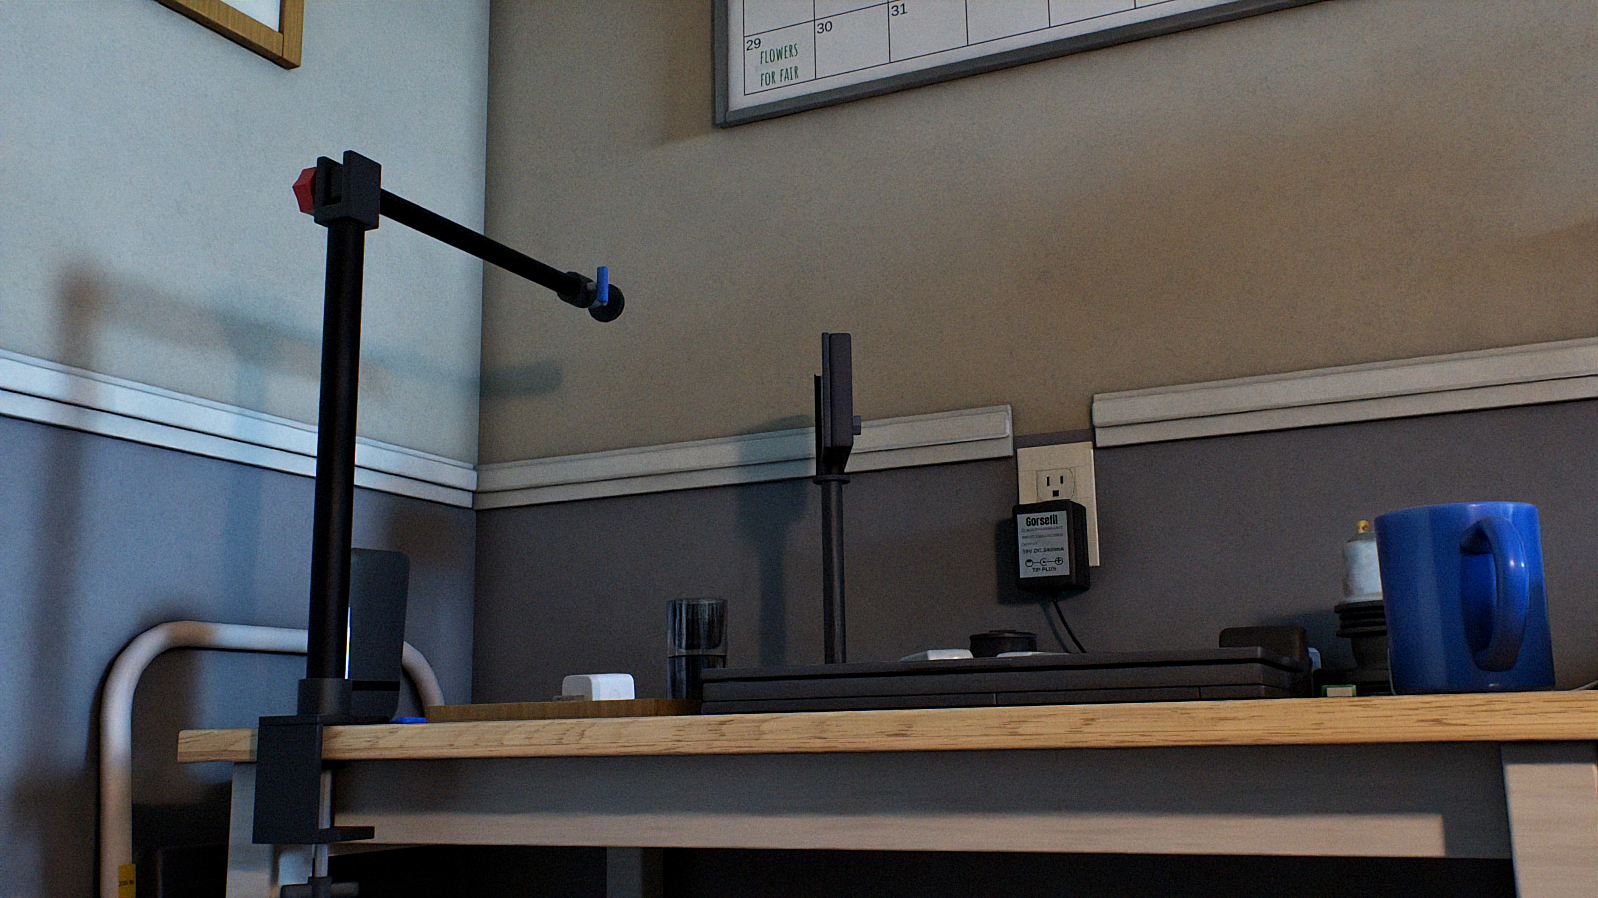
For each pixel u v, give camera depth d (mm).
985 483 1383
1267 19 1345
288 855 1004
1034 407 1376
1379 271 1265
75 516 1176
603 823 952
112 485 1210
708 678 894
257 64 1404
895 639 1394
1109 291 1364
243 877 997
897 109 1492
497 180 1698
